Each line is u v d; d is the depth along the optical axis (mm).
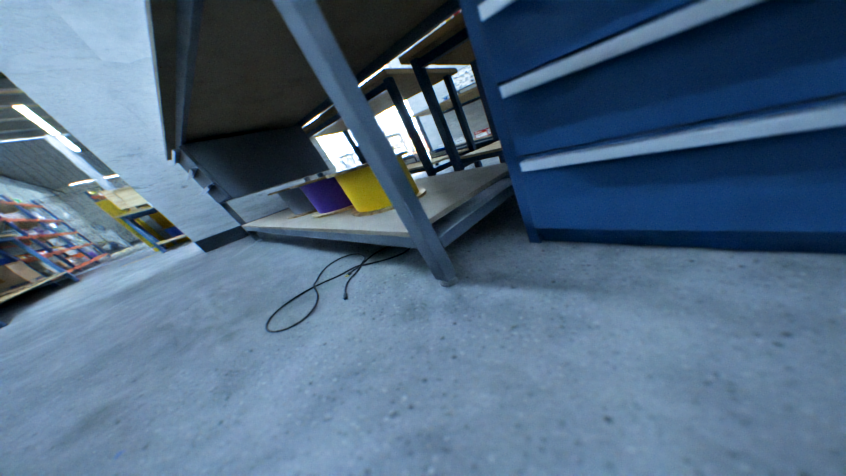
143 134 1908
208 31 575
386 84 1243
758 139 315
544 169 496
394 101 1282
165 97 811
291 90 1086
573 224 538
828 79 262
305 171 1667
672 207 414
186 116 929
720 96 310
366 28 774
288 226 1111
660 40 309
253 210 2429
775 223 356
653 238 496
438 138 3877
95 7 1731
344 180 790
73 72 1677
